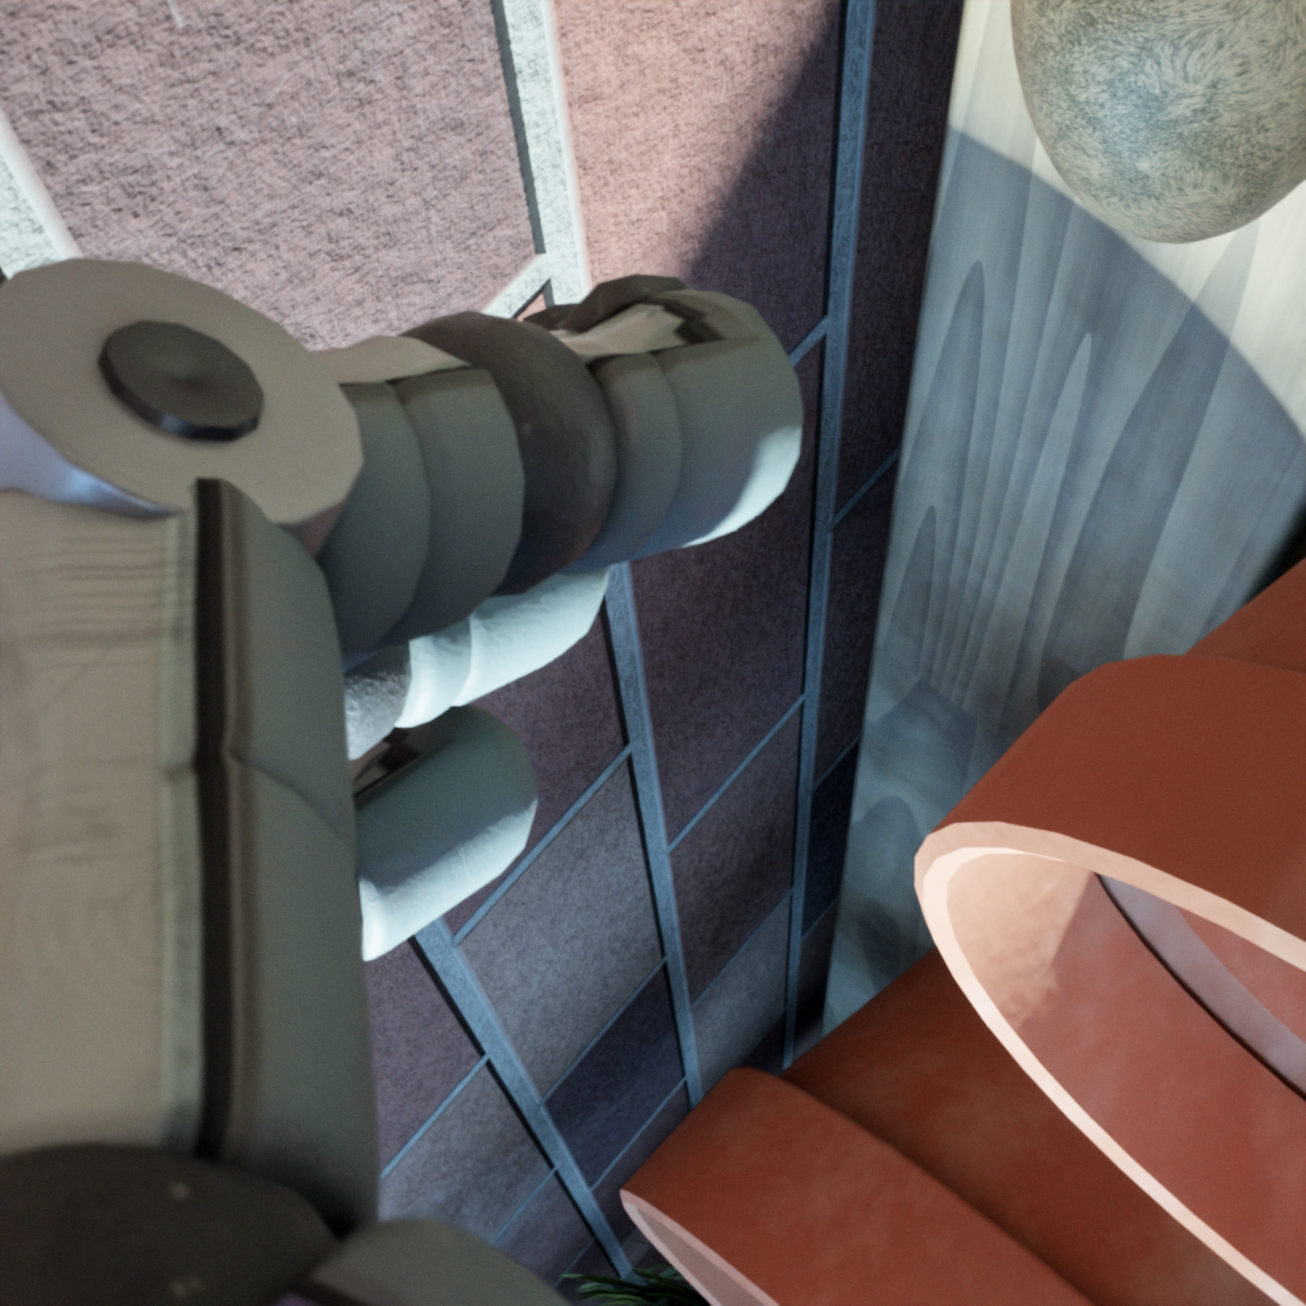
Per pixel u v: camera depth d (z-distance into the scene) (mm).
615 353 93
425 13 254
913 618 507
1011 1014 283
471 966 539
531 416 84
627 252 342
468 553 80
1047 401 381
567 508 86
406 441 77
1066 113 229
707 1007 874
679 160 336
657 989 761
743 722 610
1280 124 227
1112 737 220
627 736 521
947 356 394
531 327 88
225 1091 51
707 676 546
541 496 84
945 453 426
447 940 507
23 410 66
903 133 410
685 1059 913
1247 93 222
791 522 519
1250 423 341
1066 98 227
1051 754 227
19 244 221
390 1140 585
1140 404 360
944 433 420
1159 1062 294
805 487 509
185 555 65
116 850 57
